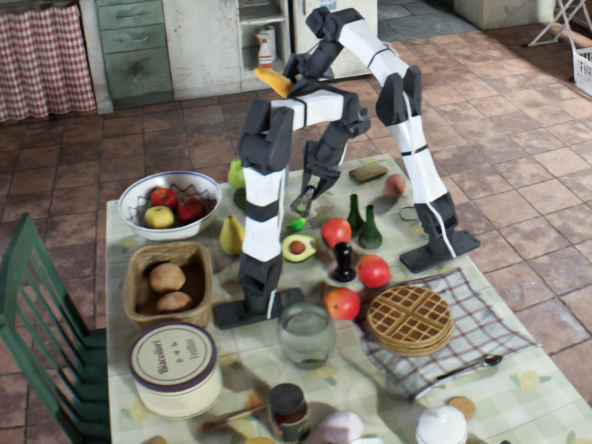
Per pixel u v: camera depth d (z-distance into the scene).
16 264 1.229
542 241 2.710
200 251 1.376
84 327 1.503
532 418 1.026
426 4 5.990
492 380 1.116
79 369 1.394
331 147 1.431
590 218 2.866
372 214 1.484
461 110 3.933
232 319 1.235
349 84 4.269
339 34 1.523
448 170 3.274
